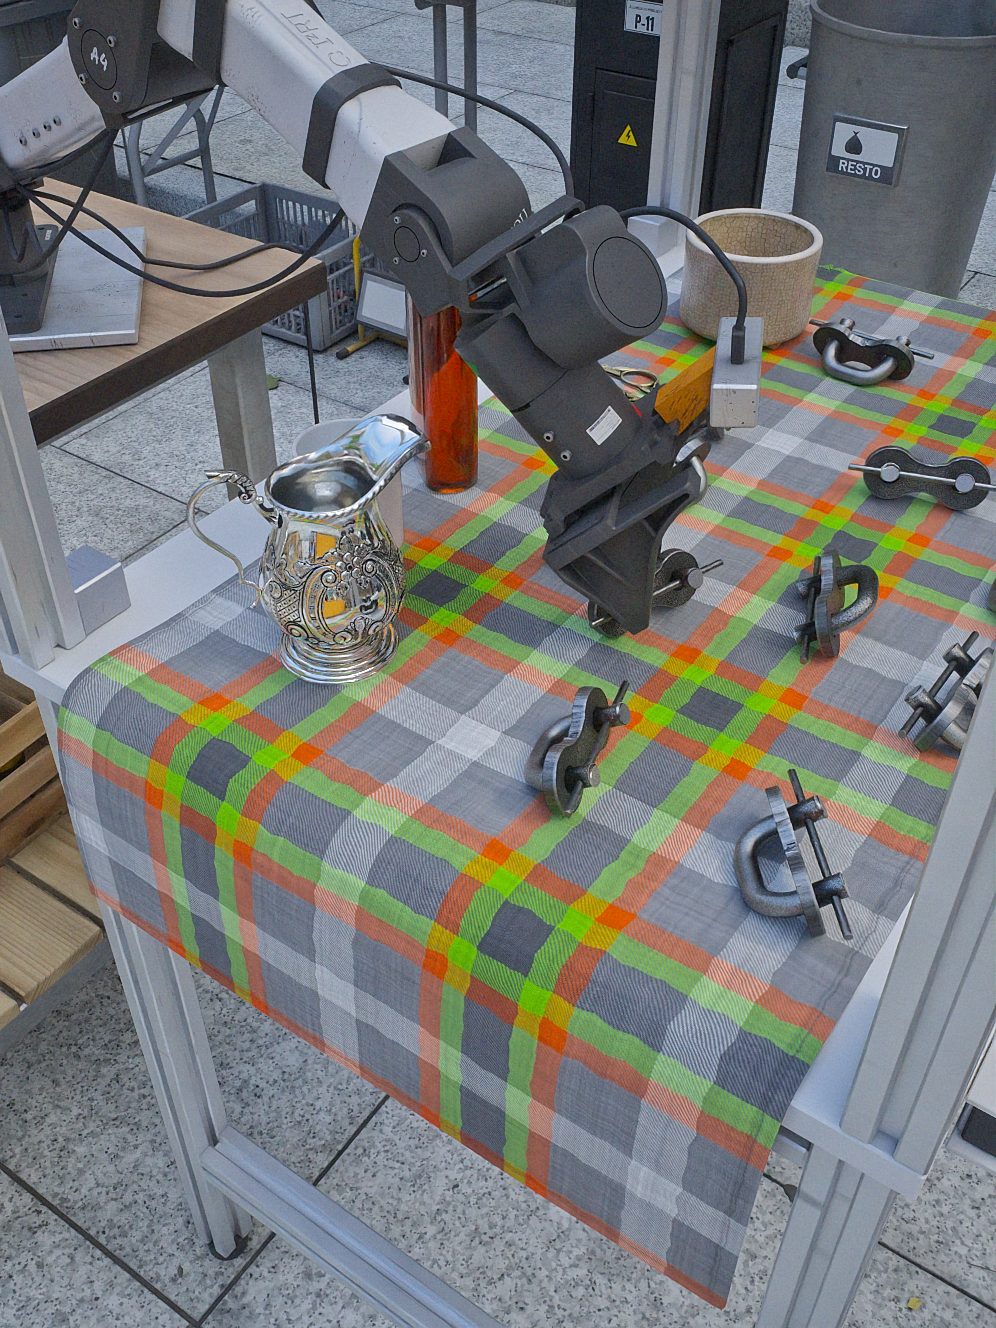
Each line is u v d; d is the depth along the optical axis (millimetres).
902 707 770
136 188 2935
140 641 809
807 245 1119
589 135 2194
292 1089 1465
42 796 1396
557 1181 691
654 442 721
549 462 981
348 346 2879
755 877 652
